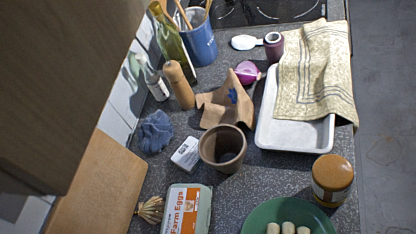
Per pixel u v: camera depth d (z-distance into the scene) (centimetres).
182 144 86.5
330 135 73.9
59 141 25.2
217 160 81.9
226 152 83.0
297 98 87.2
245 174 79.3
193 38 95.1
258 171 78.9
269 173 77.8
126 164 80.9
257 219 71.1
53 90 24.6
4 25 20.6
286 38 100.9
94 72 29.3
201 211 69.7
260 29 108.0
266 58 99.8
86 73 28.2
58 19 25.1
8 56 20.9
